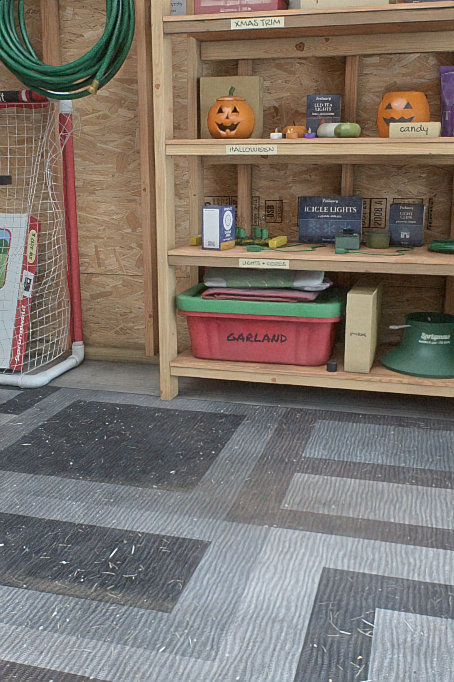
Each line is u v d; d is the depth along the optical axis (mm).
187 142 2370
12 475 1984
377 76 2673
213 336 2562
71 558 1568
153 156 2933
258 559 1564
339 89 2718
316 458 2099
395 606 1399
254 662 1242
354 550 1601
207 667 1230
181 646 1283
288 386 2787
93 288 3178
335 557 1572
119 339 3204
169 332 2554
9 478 1965
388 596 1431
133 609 1389
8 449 2166
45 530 1688
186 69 2849
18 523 1720
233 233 2536
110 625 1341
